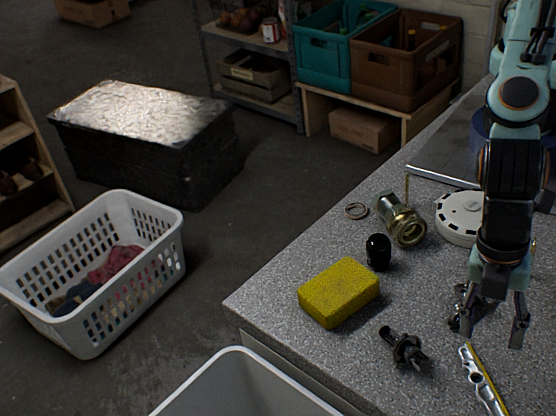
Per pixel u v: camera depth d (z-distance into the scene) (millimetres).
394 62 2197
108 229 2220
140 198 2125
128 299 1999
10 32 4648
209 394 787
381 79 2289
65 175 2803
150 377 1793
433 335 713
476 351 687
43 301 2052
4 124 2316
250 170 2644
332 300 734
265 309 780
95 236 2176
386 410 641
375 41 2435
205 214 2421
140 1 4889
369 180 984
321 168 2588
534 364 664
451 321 708
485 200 471
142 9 4710
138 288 1931
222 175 2527
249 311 781
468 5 2293
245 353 778
